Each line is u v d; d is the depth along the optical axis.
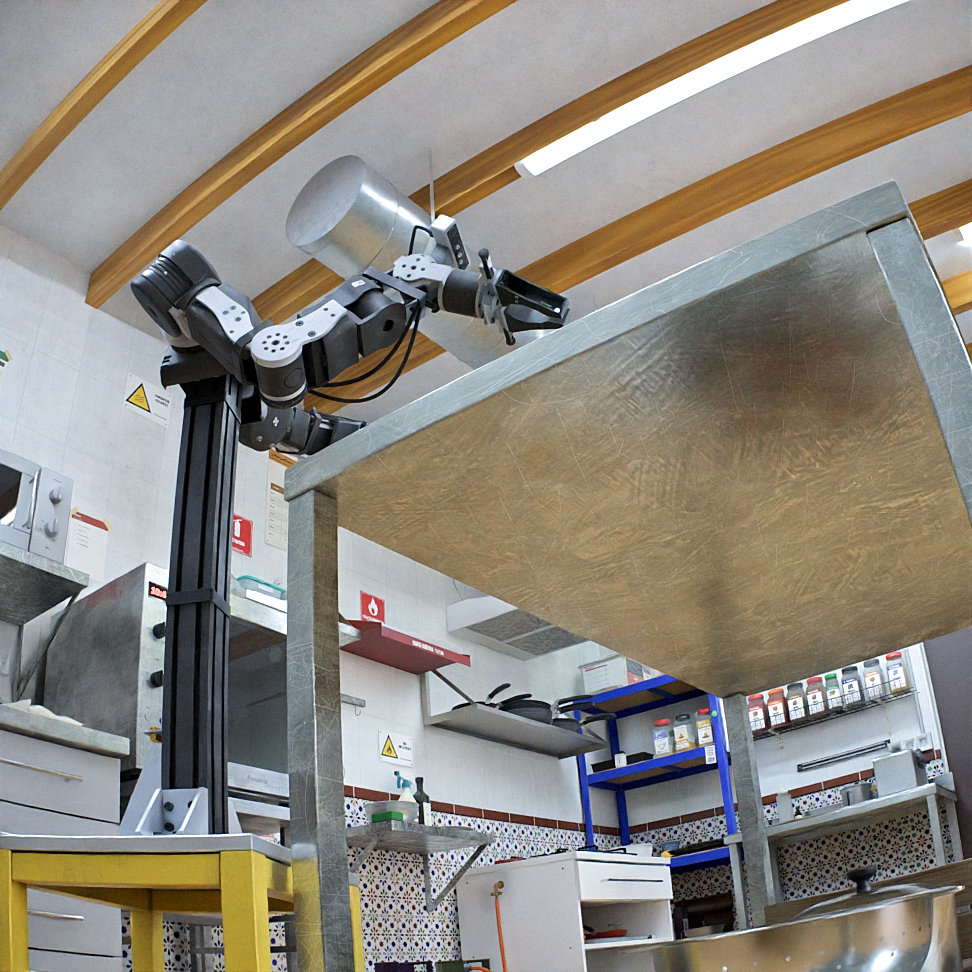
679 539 1.196
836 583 1.385
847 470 1.066
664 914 3.957
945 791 3.757
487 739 4.284
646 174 3.035
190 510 1.151
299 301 3.251
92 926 1.757
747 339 0.829
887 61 2.557
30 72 2.262
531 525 1.127
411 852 3.582
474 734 4.215
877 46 2.501
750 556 1.264
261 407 1.300
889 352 0.856
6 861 0.825
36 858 0.826
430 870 3.668
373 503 1.046
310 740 0.888
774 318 0.802
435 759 3.941
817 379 0.893
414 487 1.022
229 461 1.217
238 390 1.284
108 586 2.358
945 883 1.204
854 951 0.662
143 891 1.108
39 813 1.755
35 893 1.672
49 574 2.213
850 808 3.762
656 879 3.908
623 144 2.901
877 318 0.807
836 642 1.647
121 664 2.206
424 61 2.519
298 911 0.830
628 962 3.972
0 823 1.665
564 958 3.339
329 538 1.000
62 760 1.853
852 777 4.354
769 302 0.782
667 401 0.912
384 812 3.109
